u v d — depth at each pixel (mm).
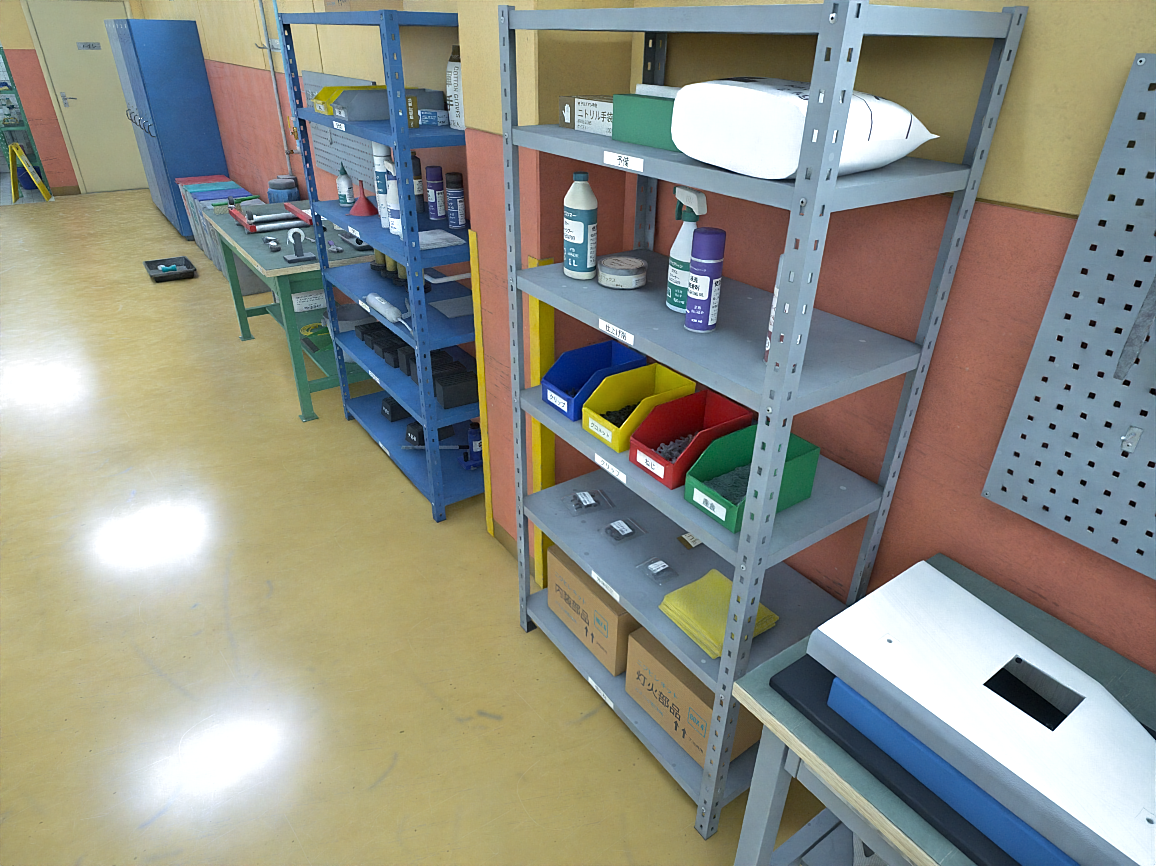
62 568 2626
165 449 3376
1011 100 1191
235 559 2688
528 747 2004
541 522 2062
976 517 1445
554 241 1993
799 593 1812
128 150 8489
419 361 2562
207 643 2320
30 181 8512
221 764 1940
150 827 1784
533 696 2158
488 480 2711
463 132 2347
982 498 1423
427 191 2865
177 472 3204
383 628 2392
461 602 2508
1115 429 1166
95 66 8003
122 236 6755
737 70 1627
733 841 1780
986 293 1308
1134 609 1249
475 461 3099
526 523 2224
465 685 2190
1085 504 1235
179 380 4036
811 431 1737
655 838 1783
